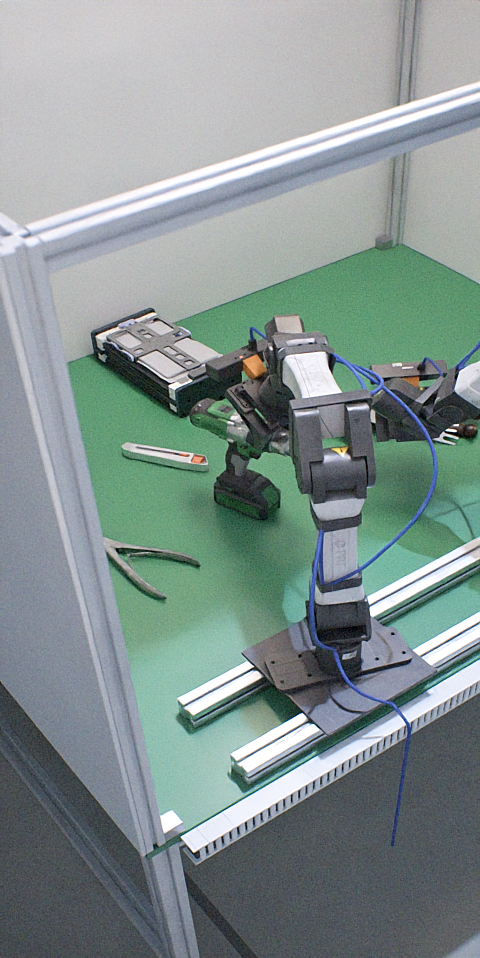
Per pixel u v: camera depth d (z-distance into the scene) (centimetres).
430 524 189.4
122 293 226.0
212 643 171.3
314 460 136.9
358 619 153.2
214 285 239.2
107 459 205.5
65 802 213.0
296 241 244.9
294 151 85.3
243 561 184.4
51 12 179.4
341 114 228.8
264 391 167.5
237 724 159.8
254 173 82.0
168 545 187.9
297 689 158.4
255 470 201.7
